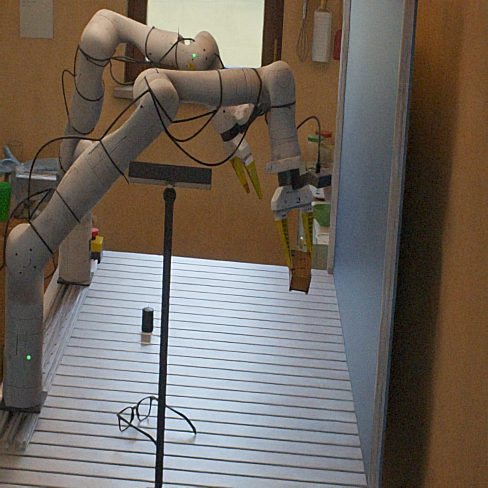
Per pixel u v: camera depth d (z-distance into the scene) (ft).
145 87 8.926
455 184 7.264
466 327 6.693
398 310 9.533
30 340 9.105
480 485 6.107
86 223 11.761
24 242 8.906
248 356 10.722
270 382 10.246
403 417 8.958
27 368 9.139
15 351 9.107
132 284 12.187
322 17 16.636
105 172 8.919
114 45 10.639
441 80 7.981
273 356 10.766
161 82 8.901
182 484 8.532
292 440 9.288
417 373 8.387
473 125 6.783
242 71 9.246
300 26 16.821
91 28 10.525
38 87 17.065
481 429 6.154
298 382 10.289
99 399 9.683
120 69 16.991
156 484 8.212
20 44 16.954
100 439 9.042
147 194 17.327
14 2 16.843
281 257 17.462
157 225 17.412
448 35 7.787
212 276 12.599
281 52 17.135
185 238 17.439
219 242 17.440
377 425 7.995
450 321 7.201
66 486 8.357
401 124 7.607
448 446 7.057
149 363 10.409
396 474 9.174
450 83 7.621
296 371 10.500
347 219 11.517
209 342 10.948
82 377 10.067
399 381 9.271
